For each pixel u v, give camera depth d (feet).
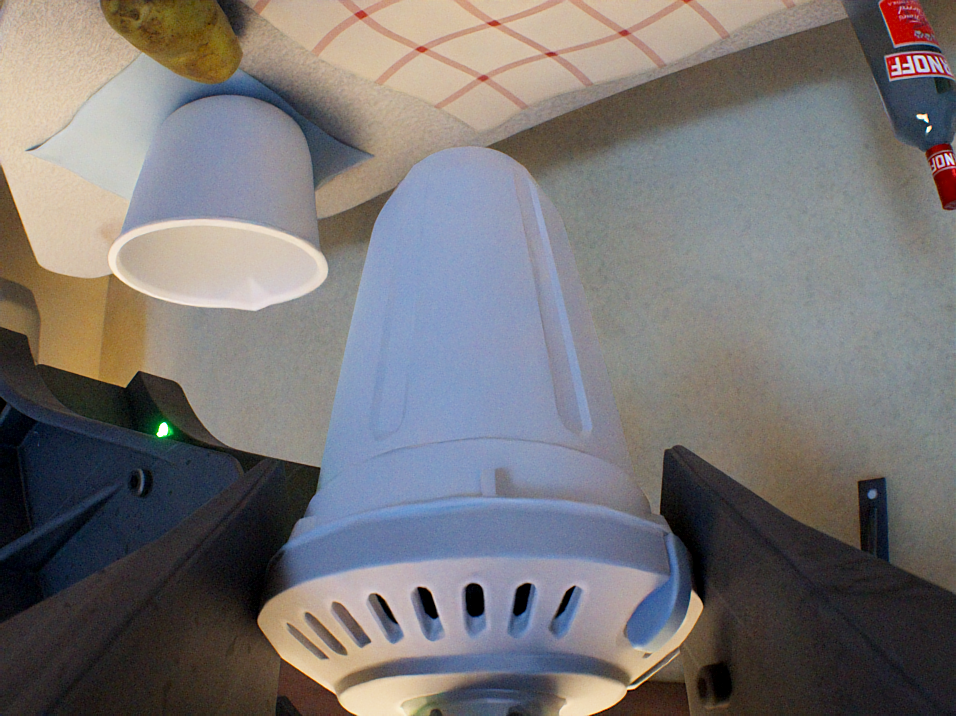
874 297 1.202
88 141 1.351
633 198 1.644
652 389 1.530
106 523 0.387
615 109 1.720
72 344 4.112
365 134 1.506
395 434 0.252
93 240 1.953
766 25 1.075
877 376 1.176
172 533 0.205
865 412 1.183
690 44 1.162
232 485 0.252
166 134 1.185
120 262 1.231
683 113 1.577
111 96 1.193
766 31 1.094
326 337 2.395
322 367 2.382
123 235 1.092
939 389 1.077
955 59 1.104
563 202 1.790
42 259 2.053
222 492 0.244
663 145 1.605
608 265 1.665
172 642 0.167
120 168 1.516
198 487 0.360
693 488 0.249
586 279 1.703
